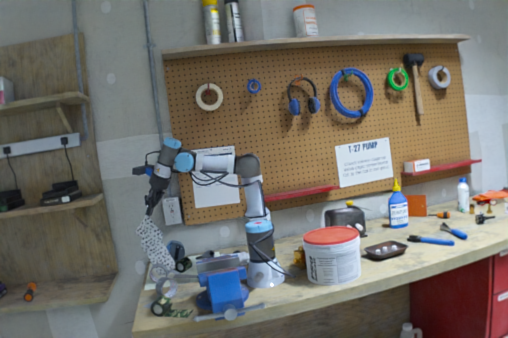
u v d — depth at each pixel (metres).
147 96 1.594
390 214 1.614
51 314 1.556
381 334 1.854
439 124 1.872
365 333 1.833
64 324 1.570
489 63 1.957
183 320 1.015
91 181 1.548
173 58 1.573
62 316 1.567
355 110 1.766
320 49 1.713
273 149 1.696
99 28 1.531
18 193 1.432
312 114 1.724
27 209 1.296
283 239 1.723
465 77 1.922
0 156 1.420
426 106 1.849
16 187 1.467
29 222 1.499
